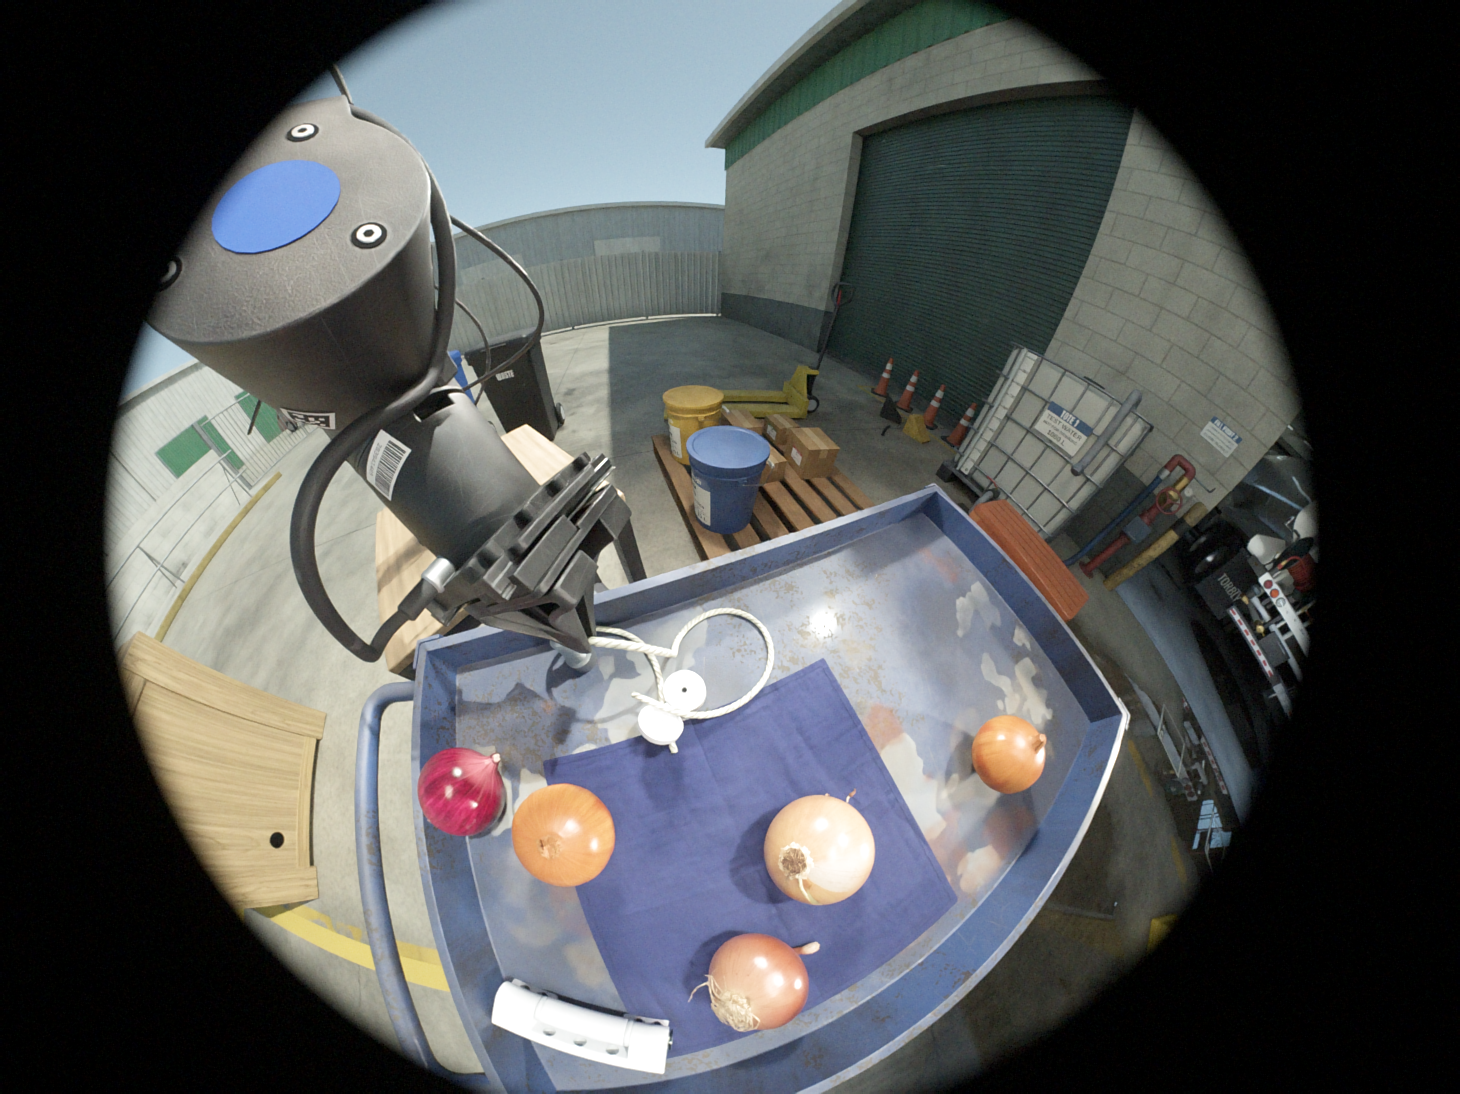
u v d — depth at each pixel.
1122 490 1.001
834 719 0.236
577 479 0.098
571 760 0.205
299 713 0.444
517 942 0.081
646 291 6.749
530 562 0.075
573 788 0.159
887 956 0.077
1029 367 0.971
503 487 0.090
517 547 0.072
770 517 1.306
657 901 0.128
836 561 0.368
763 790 0.196
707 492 1.059
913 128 1.075
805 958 0.089
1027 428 1.114
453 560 0.083
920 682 0.255
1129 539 0.890
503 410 1.677
